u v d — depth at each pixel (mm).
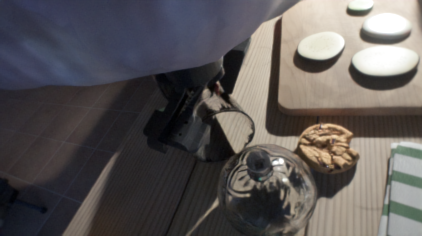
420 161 246
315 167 281
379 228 224
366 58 348
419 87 301
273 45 476
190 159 351
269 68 433
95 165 1583
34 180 1649
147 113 445
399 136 286
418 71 318
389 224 218
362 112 312
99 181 370
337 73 356
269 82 410
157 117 235
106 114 1921
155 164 362
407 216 218
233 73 287
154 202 320
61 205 1440
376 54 348
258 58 461
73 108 2118
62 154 1749
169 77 212
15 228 1419
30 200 1536
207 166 334
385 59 336
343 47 377
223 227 274
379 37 377
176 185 328
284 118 352
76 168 1613
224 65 284
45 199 1507
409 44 354
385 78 319
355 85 332
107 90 2154
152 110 447
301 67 386
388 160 271
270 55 457
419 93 296
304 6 507
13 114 2364
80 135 1837
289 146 319
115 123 1814
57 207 1438
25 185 1641
